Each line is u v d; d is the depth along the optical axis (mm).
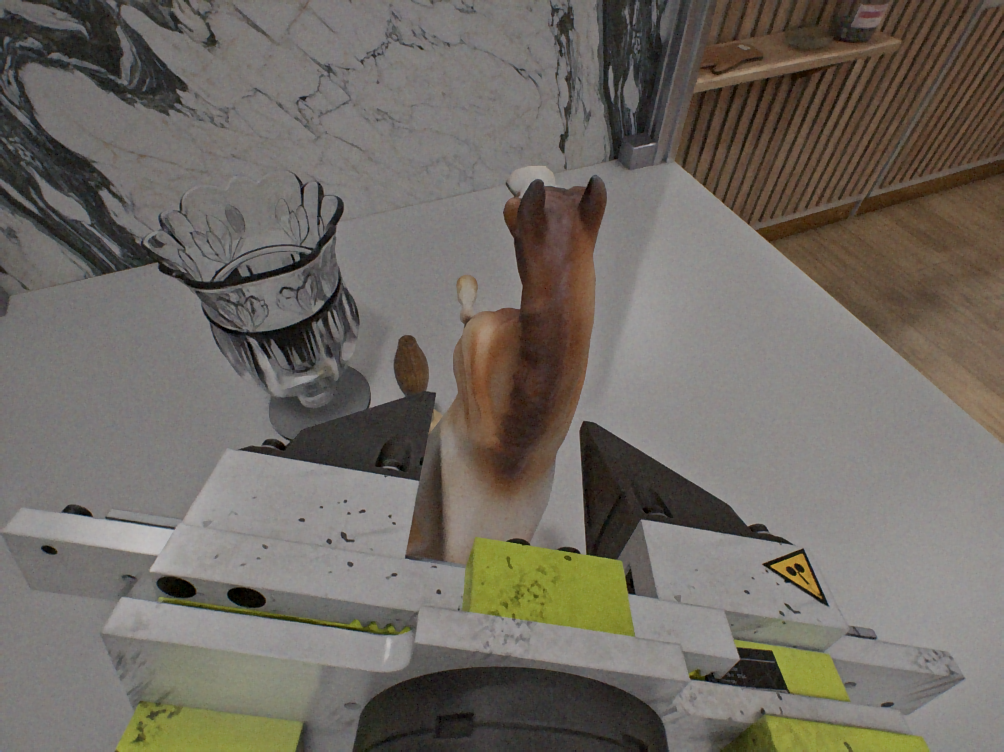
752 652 114
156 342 606
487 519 181
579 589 95
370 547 106
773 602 115
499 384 152
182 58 552
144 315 633
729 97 1405
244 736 98
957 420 531
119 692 389
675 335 606
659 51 740
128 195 626
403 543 108
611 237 719
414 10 597
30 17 489
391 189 742
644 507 143
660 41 730
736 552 124
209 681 93
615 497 145
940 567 440
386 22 595
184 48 547
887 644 125
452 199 779
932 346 1628
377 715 90
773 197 1745
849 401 546
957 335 1655
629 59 732
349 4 571
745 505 476
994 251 1908
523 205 109
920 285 1799
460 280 266
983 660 397
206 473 501
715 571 119
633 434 524
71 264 658
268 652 87
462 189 783
